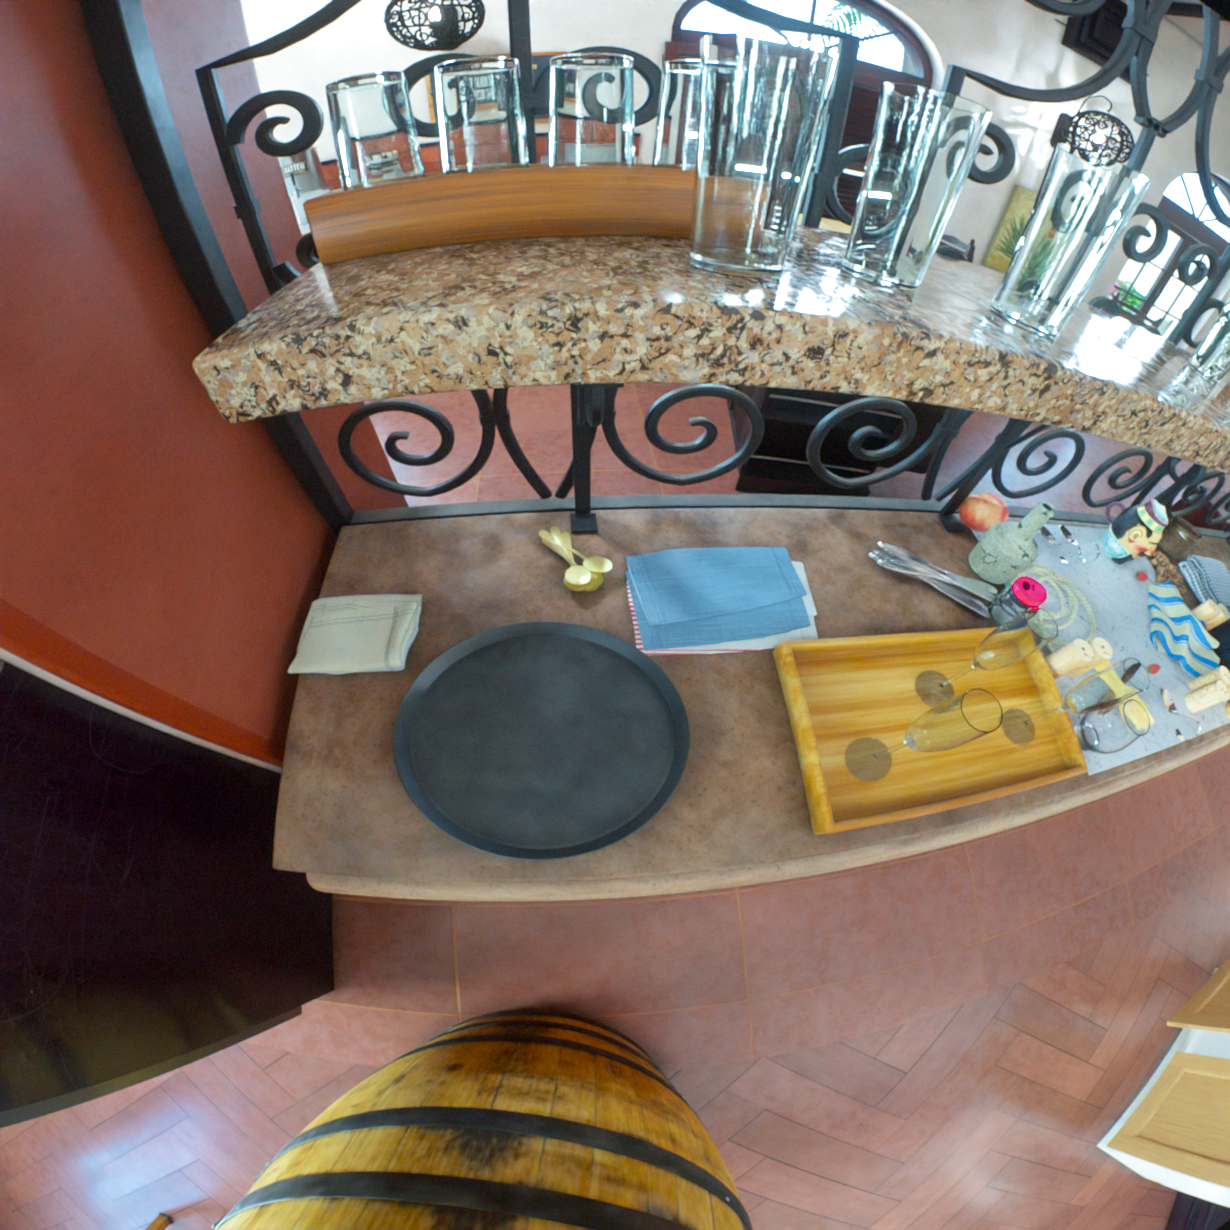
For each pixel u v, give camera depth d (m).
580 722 0.592
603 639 0.646
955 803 0.487
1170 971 0.648
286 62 0.849
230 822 0.679
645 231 0.268
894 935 0.886
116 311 0.284
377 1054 0.728
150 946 0.415
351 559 0.740
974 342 0.189
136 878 0.443
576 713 0.598
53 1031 0.208
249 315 0.205
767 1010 0.807
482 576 0.719
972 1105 0.564
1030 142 1.115
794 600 0.685
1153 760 0.524
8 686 0.325
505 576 0.719
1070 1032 0.630
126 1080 0.257
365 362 0.196
